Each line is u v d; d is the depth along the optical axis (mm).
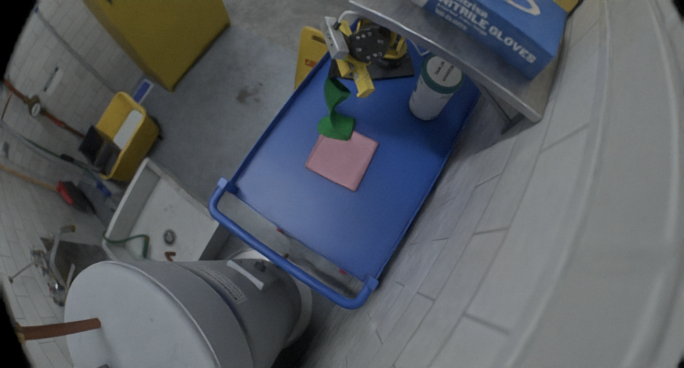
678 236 85
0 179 622
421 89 777
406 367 326
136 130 1406
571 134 264
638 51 173
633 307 101
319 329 1586
